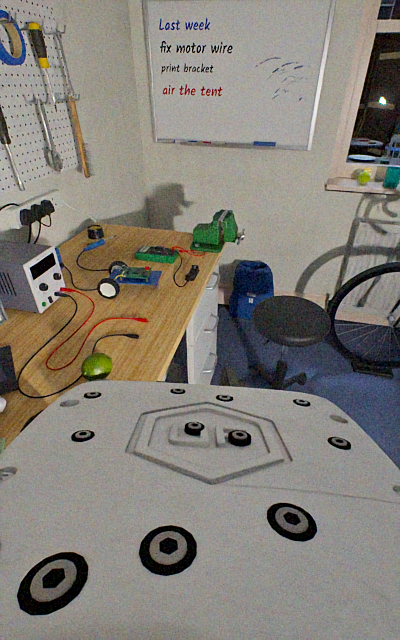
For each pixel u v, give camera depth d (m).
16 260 0.876
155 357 0.818
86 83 1.396
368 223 1.874
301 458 0.076
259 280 2.136
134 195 1.982
